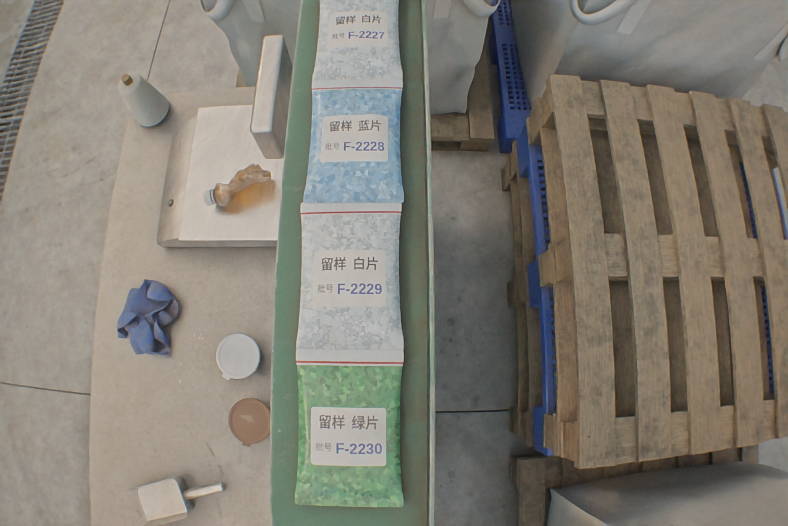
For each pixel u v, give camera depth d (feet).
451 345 6.050
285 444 1.837
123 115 6.826
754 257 3.980
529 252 5.374
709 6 3.694
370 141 2.023
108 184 6.558
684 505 3.568
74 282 6.218
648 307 3.811
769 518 2.720
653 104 4.264
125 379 3.220
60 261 6.289
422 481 1.806
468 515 5.564
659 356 3.716
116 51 7.130
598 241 3.939
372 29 2.165
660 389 3.653
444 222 6.413
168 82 6.949
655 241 3.943
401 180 2.033
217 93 3.745
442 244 6.345
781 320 3.775
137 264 3.416
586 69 5.113
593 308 3.810
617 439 3.626
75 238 6.368
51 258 6.299
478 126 6.237
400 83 2.146
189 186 3.188
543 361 4.660
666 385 3.659
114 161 6.643
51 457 5.641
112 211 3.514
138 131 3.674
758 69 4.587
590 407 3.628
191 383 3.222
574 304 3.845
